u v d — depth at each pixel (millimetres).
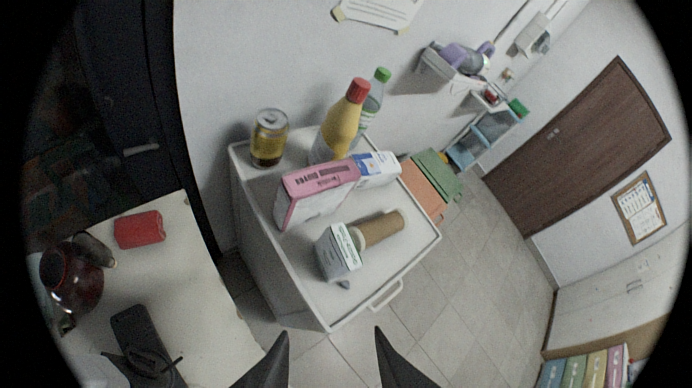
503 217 2276
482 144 2343
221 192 568
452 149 2272
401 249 461
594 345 978
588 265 1668
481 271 1657
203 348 232
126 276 223
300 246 375
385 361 100
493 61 957
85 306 147
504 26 677
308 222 406
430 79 760
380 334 121
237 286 924
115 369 85
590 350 1006
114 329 168
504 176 2264
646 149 963
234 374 231
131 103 238
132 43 173
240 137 453
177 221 310
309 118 557
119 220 223
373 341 1040
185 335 230
